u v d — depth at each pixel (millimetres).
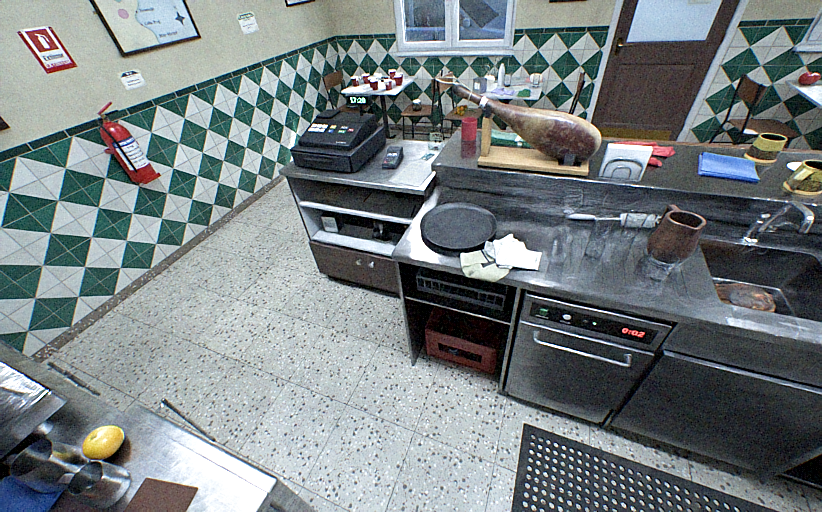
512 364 1482
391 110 4608
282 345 2115
